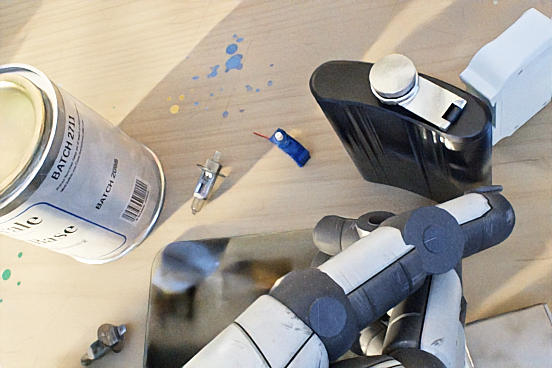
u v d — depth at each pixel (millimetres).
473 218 196
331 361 176
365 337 268
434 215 191
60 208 360
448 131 250
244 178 428
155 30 519
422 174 327
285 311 168
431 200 370
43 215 355
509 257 340
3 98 368
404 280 182
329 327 168
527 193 349
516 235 343
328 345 168
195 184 443
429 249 186
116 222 407
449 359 177
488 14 401
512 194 352
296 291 172
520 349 294
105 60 529
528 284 331
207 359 161
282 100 440
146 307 420
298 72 444
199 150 453
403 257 183
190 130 463
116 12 547
